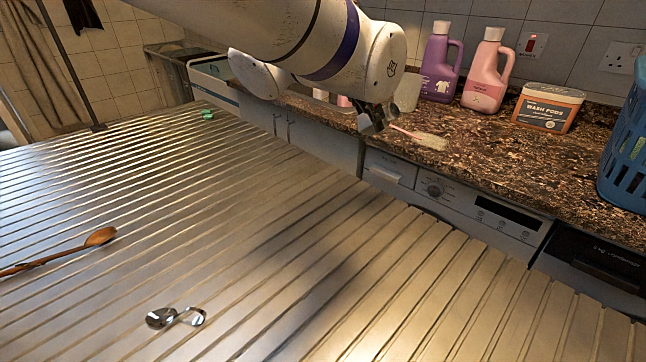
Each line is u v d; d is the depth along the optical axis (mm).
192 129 1275
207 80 1945
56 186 931
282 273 663
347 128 1026
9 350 526
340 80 347
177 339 543
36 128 2392
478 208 869
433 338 545
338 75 334
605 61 952
